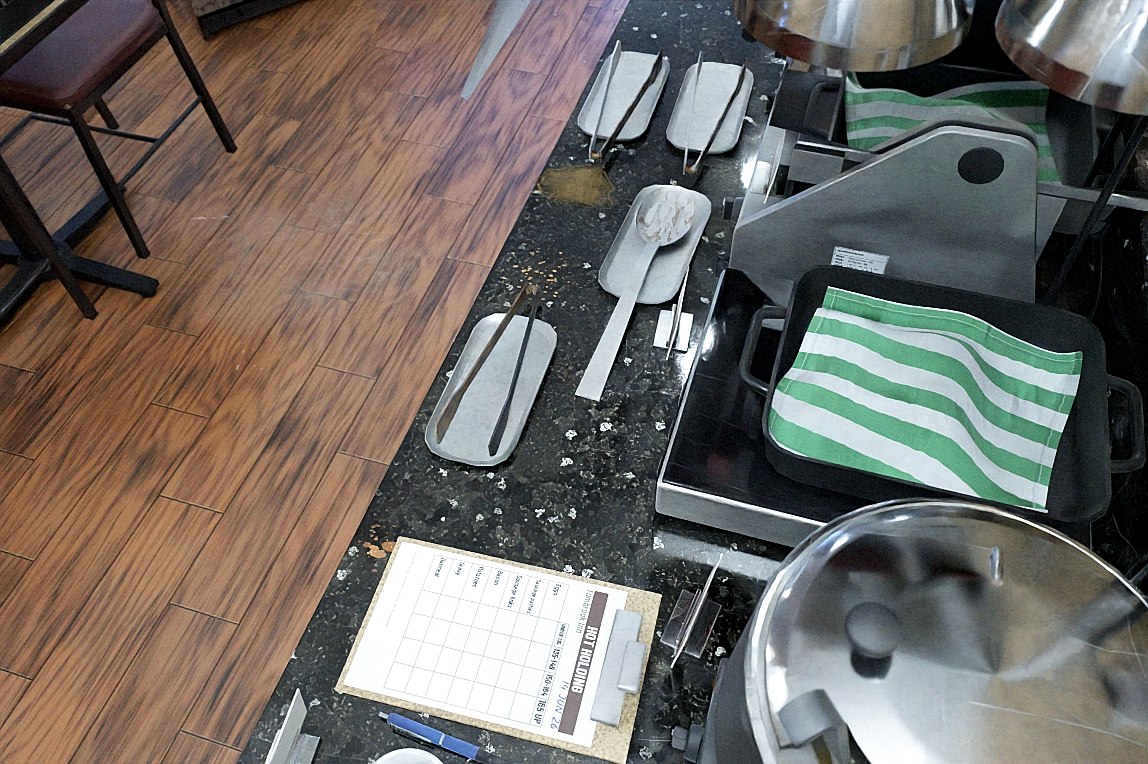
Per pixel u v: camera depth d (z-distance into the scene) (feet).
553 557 2.877
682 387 3.273
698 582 2.814
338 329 7.295
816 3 1.812
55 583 5.996
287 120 8.973
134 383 7.005
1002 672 1.726
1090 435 2.719
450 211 8.107
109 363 7.133
